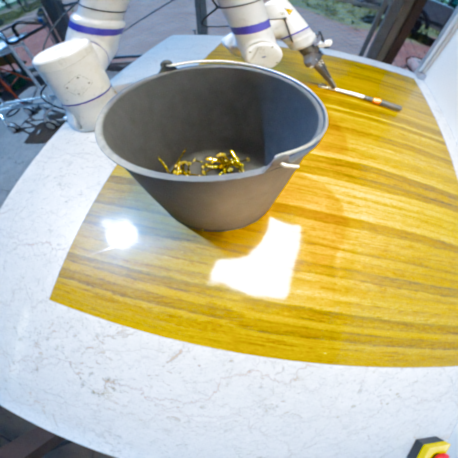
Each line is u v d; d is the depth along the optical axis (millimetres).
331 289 442
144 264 458
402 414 326
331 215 505
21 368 354
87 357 380
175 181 245
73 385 352
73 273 446
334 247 477
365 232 490
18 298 418
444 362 368
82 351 384
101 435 307
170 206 355
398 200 525
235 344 401
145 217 498
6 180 1424
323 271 457
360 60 839
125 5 369
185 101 388
